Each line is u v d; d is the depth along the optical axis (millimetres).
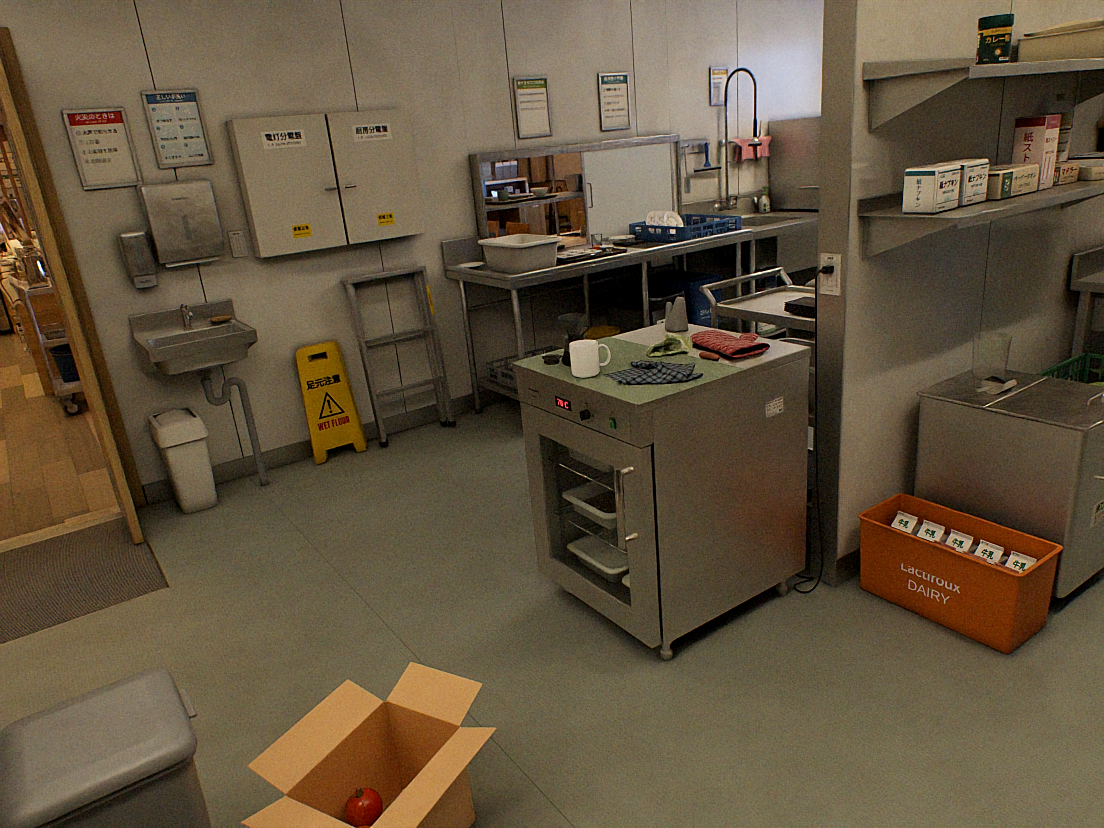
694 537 2275
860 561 2622
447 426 4541
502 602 2764
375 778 1901
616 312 4861
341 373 4179
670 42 5001
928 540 2532
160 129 3520
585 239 5212
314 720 1822
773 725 2095
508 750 2093
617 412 2116
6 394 6114
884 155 2299
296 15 3733
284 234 3817
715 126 5374
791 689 2220
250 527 3509
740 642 2438
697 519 2265
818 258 2386
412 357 4478
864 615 2513
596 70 4738
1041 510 2369
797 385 2386
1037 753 1932
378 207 4051
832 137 2242
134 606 2956
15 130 2867
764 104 5587
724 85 5327
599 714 2191
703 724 2121
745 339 2441
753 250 4890
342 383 4186
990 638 2303
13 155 3195
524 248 4017
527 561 3016
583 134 4788
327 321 4151
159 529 3572
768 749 2017
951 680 2199
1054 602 2493
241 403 3995
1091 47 2353
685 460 2180
